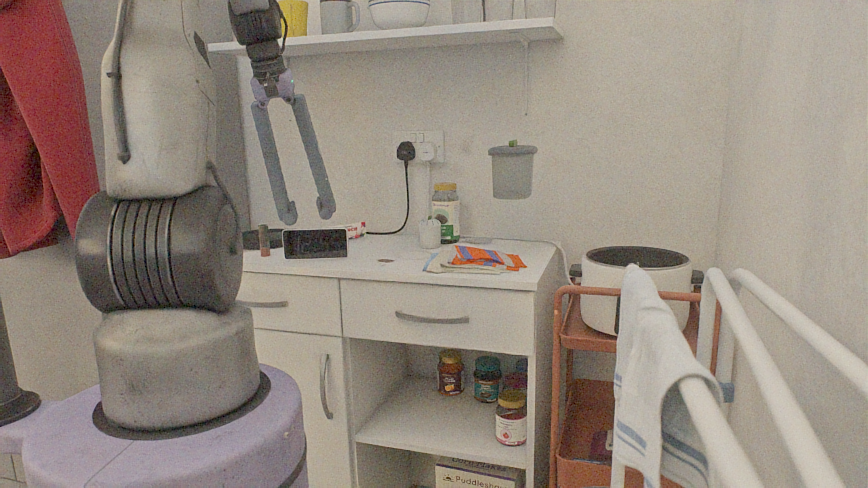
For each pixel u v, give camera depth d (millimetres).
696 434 422
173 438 606
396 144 1603
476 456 1302
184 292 607
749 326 434
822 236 646
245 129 1754
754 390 932
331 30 1443
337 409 1372
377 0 1346
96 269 589
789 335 754
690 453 425
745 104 1126
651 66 1371
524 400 1322
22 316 1383
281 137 1721
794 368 725
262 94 1161
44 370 1400
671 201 1422
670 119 1383
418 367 1705
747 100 1108
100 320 1303
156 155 599
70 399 697
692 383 346
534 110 1477
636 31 1365
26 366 1418
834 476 255
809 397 662
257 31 1092
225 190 654
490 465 1383
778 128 864
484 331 1211
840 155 603
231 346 643
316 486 1444
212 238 606
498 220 1570
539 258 1329
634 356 476
